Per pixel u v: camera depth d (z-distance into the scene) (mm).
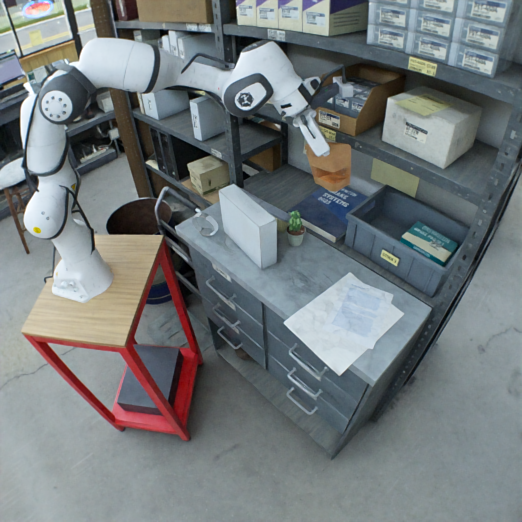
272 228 1034
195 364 1745
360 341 915
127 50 632
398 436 1523
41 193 817
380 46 706
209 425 1635
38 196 808
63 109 625
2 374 1820
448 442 1459
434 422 1548
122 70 642
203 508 1334
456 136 733
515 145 583
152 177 2205
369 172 1283
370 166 1265
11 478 1375
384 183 1251
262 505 1339
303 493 1369
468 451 1407
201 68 781
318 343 925
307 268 1122
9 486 1346
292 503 1339
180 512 1318
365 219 1209
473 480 1301
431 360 1808
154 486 1406
